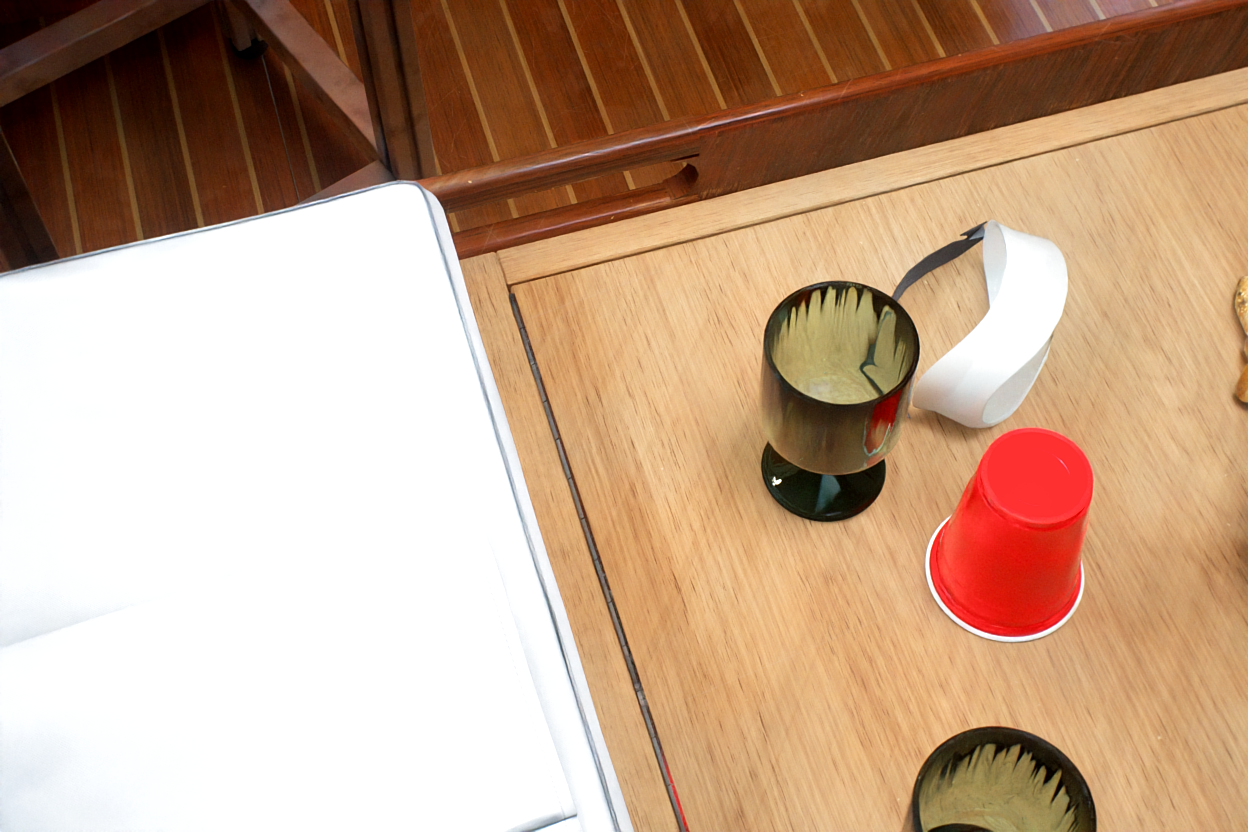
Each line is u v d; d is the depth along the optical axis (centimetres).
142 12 182.5
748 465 113.9
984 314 119.8
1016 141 127.8
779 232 123.9
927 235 123.5
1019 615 105.1
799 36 196.5
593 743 92.2
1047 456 100.6
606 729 104.5
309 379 103.4
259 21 181.6
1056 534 99.0
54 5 200.2
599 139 119.7
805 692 105.4
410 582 91.3
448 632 90.8
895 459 113.9
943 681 105.6
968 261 122.2
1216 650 106.3
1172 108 129.2
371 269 107.7
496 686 90.9
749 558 110.3
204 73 195.6
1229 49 129.0
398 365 104.2
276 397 102.7
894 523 111.4
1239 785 101.7
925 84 122.5
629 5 199.7
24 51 179.1
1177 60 128.3
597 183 186.0
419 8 200.2
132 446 101.0
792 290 121.2
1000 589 103.5
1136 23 124.4
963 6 198.4
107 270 108.7
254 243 109.6
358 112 173.6
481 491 100.1
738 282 121.7
